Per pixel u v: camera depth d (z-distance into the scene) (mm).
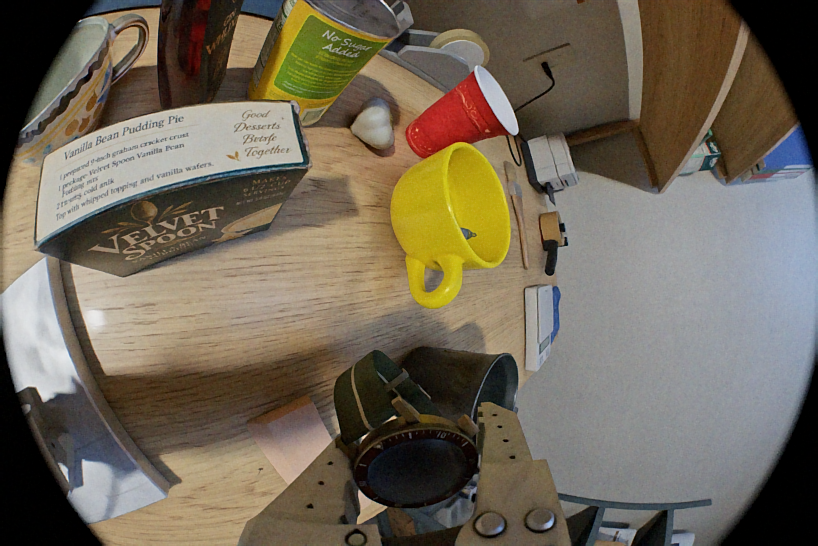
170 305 87
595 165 591
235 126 54
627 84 301
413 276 183
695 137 143
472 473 60
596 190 602
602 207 593
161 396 70
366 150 200
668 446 313
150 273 78
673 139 226
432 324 241
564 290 708
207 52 51
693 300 357
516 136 579
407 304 219
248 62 114
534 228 550
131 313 66
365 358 93
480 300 314
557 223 552
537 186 590
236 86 112
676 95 142
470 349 288
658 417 387
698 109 102
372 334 189
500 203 218
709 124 97
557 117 527
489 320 329
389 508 903
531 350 422
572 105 456
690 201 350
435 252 172
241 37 103
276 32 71
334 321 166
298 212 153
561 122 548
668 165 297
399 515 836
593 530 306
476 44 221
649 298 482
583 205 642
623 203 537
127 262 52
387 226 211
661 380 413
